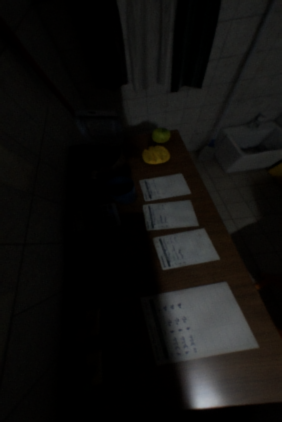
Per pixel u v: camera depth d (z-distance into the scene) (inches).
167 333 11.31
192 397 9.75
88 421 12.50
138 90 34.14
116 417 13.21
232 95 37.27
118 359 10.95
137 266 13.73
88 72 31.08
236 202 52.18
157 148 19.17
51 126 18.48
